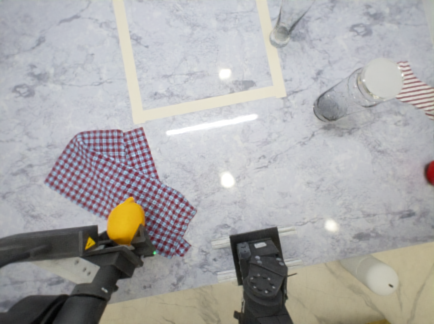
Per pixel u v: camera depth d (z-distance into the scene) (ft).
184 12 1.550
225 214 1.480
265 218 1.479
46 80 1.523
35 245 0.605
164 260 1.463
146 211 1.437
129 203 1.129
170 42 1.539
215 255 1.466
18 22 1.543
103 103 1.516
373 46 1.541
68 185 1.479
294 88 1.525
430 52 1.540
